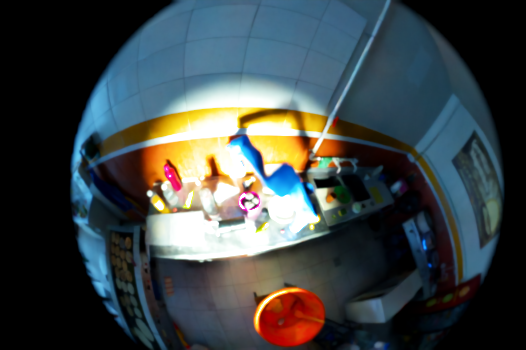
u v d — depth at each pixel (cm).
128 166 56.7
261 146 98.0
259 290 137.3
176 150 72.6
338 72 59.1
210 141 79.2
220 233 80.4
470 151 57.5
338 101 75.8
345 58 50.4
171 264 116.4
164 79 32.8
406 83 63.1
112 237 38.6
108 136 26.5
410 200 156.2
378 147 139.1
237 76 50.8
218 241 82.8
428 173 152.7
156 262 76.5
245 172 117.3
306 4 19.3
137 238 54.7
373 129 110.2
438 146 124.2
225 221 83.3
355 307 120.6
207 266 135.1
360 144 126.2
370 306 99.3
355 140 119.0
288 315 96.2
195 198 94.0
